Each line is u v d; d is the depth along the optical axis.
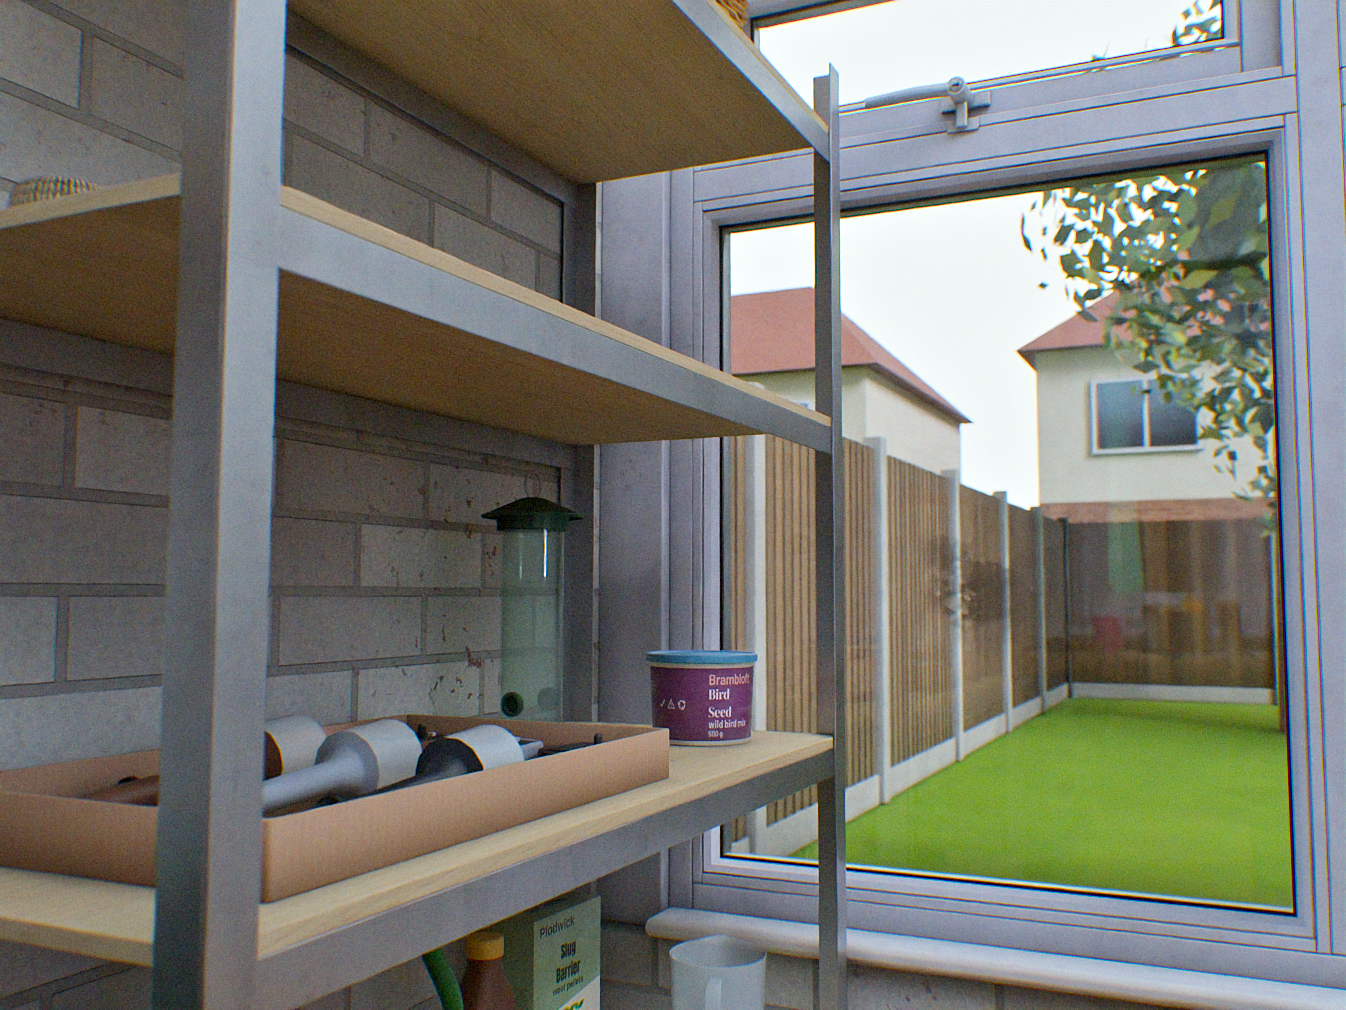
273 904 0.649
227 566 0.578
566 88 1.336
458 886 0.743
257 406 0.599
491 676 1.446
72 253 0.712
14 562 0.891
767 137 1.478
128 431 0.986
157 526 1.010
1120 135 1.455
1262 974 1.326
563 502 1.598
